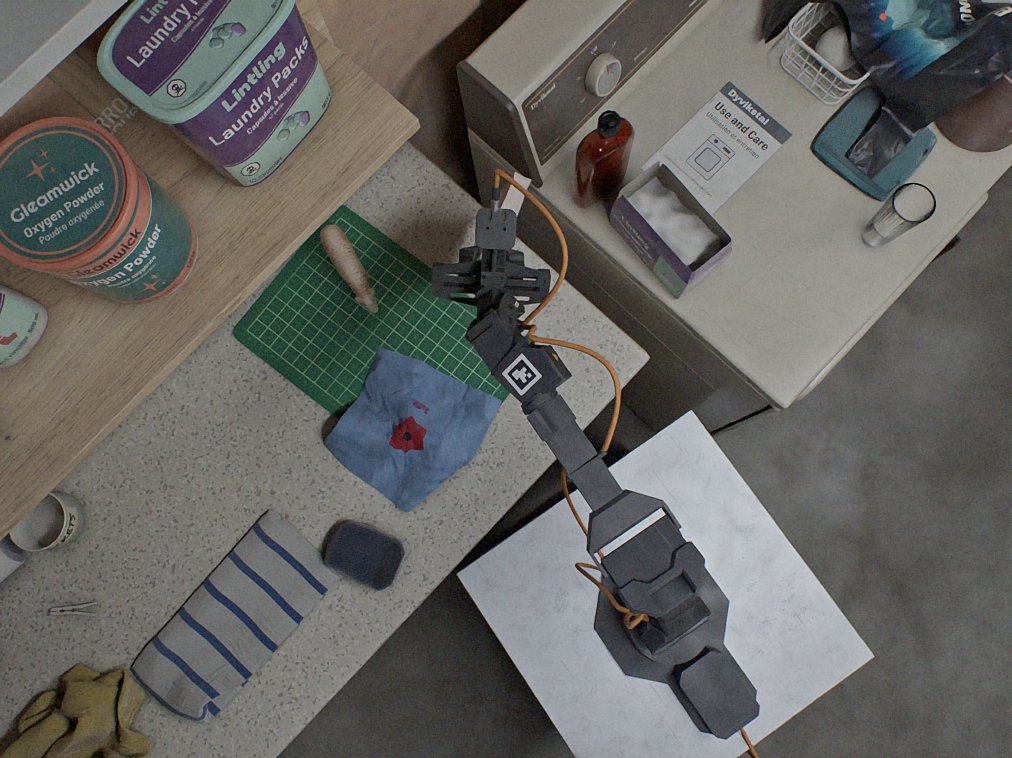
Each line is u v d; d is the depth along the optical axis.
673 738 1.148
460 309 1.250
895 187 1.181
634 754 1.146
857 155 1.177
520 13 1.076
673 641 1.038
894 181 1.178
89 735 1.110
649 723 1.153
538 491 2.038
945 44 1.078
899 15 1.148
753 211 1.192
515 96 1.055
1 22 0.480
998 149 1.183
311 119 0.813
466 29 1.246
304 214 0.812
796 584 1.178
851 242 1.177
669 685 1.152
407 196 1.291
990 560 1.955
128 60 0.664
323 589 1.176
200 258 0.809
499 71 1.062
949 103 1.112
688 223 1.132
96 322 0.802
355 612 1.178
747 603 1.176
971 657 1.918
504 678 1.960
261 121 0.742
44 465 0.778
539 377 0.810
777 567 1.183
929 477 1.998
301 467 1.220
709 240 1.128
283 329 1.258
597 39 1.088
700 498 1.206
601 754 1.148
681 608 0.825
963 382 2.036
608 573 0.798
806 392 1.279
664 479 1.214
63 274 0.683
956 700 1.902
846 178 1.188
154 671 1.158
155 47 0.664
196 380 1.253
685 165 1.209
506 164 1.234
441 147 1.519
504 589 1.196
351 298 1.262
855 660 1.155
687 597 0.781
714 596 1.171
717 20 1.251
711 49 1.243
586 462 0.816
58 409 0.788
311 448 1.225
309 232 0.819
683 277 1.092
